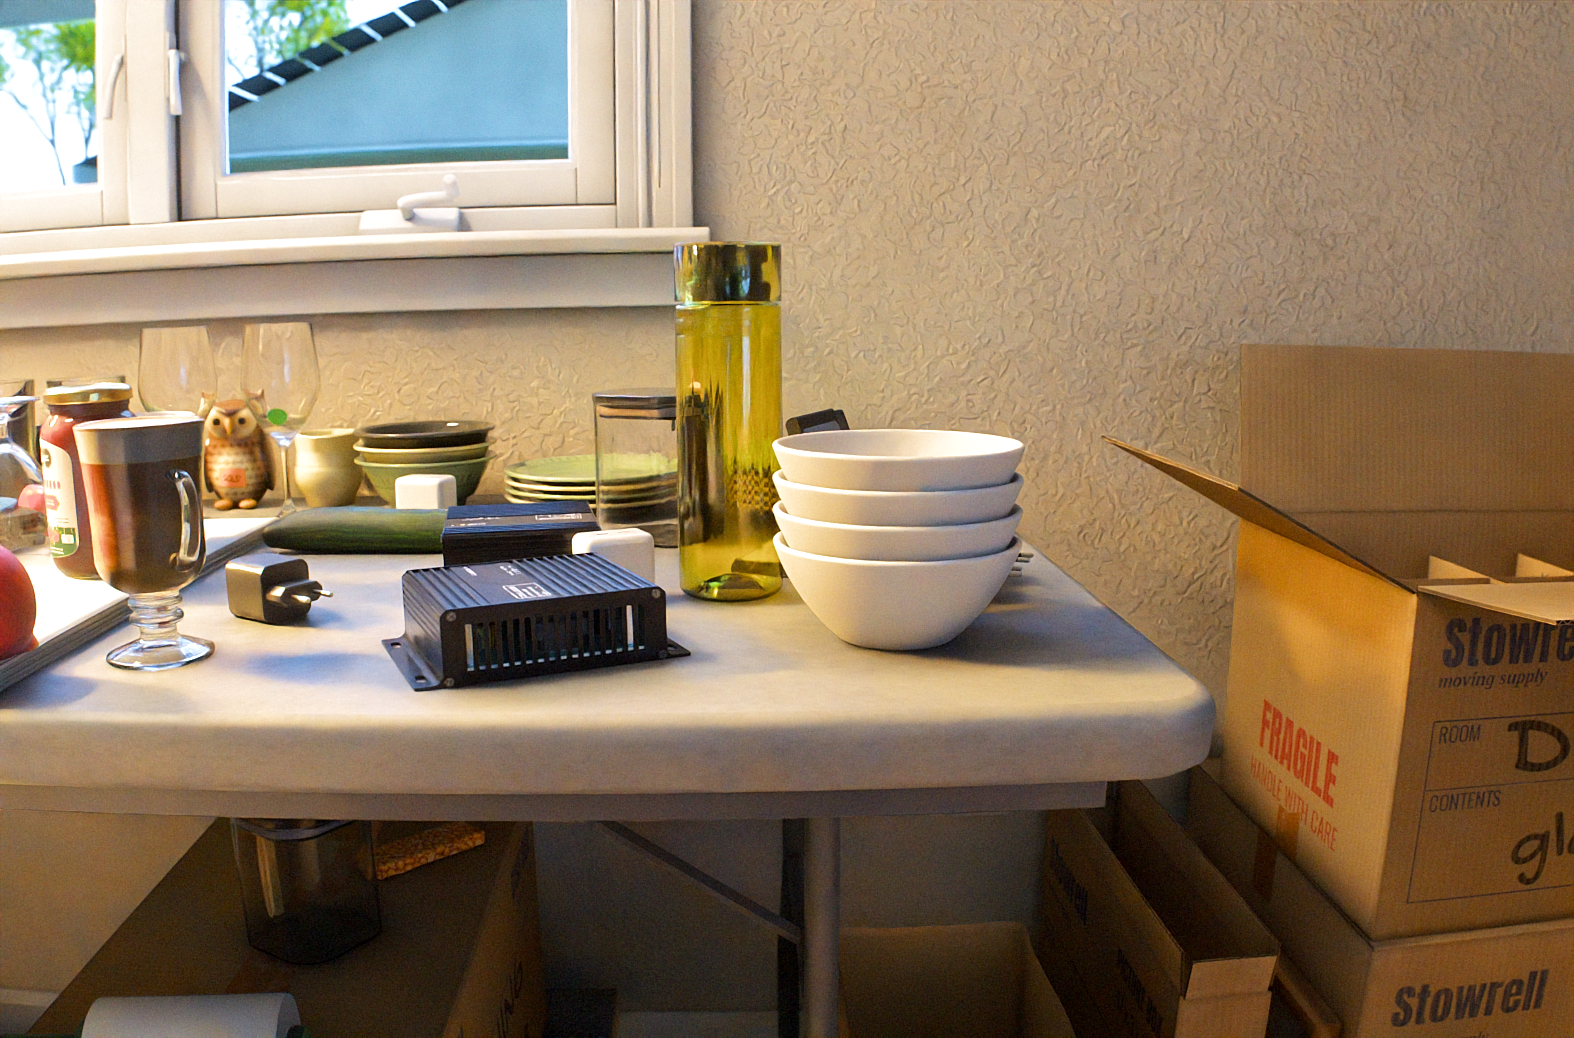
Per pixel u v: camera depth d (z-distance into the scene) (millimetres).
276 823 902
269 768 616
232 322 1316
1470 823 966
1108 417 1376
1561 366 1285
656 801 653
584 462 1304
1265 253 1348
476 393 1343
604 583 728
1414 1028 989
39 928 1442
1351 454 1280
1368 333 1370
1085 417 1375
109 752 611
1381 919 978
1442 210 1346
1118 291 1350
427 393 1341
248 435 1253
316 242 1263
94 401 837
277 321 1318
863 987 1089
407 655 721
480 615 667
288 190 1401
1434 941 975
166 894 1040
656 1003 1489
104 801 641
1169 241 1342
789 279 1334
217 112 1381
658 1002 1489
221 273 1293
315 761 616
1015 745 629
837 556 705
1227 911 1074
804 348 1349
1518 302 1370
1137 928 1083
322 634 774
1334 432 1278
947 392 1364
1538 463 1289
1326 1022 1010
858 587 700
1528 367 1283
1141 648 736
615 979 1480
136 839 1424
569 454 1360
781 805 656
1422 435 1282
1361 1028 987
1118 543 1404
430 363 1335
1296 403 1275
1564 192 1347
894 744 626
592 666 702
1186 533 1405
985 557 701
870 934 1078
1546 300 1371
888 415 1366
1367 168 1334
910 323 1348
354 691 659
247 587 796
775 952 1482
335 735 614
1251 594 1251
